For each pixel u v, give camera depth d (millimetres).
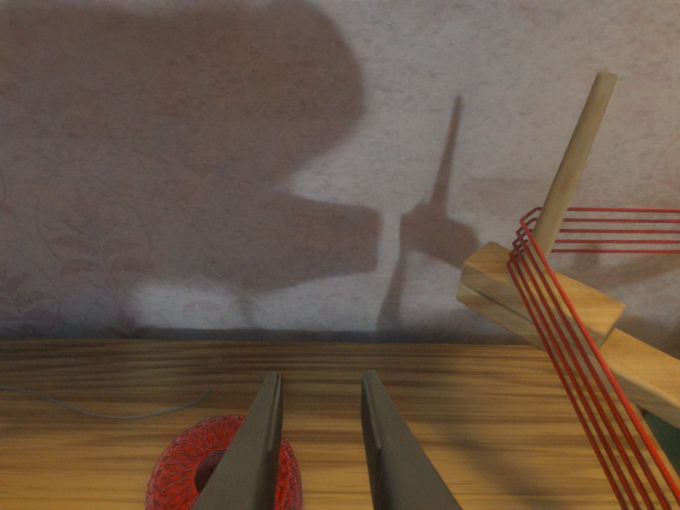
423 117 387
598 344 234
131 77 367
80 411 423
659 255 474
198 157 409
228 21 343
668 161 411
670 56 357
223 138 398
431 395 453
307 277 492
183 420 424
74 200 435
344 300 512
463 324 535
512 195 432
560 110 383
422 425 426
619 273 489
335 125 391
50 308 520
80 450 399
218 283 497
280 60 359
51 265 483
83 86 371
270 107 382
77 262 480
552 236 241
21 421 420
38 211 443
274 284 498
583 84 370
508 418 434
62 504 363
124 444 404
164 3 335
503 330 541
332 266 483
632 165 413
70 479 379
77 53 356
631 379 229
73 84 370
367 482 382
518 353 498
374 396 131
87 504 363
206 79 368
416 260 478
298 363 481
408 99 377
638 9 338
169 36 349
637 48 354
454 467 394
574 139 212
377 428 119
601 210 254
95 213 444
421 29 346
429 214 444
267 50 355
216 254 474
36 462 390
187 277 492
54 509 360
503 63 360
